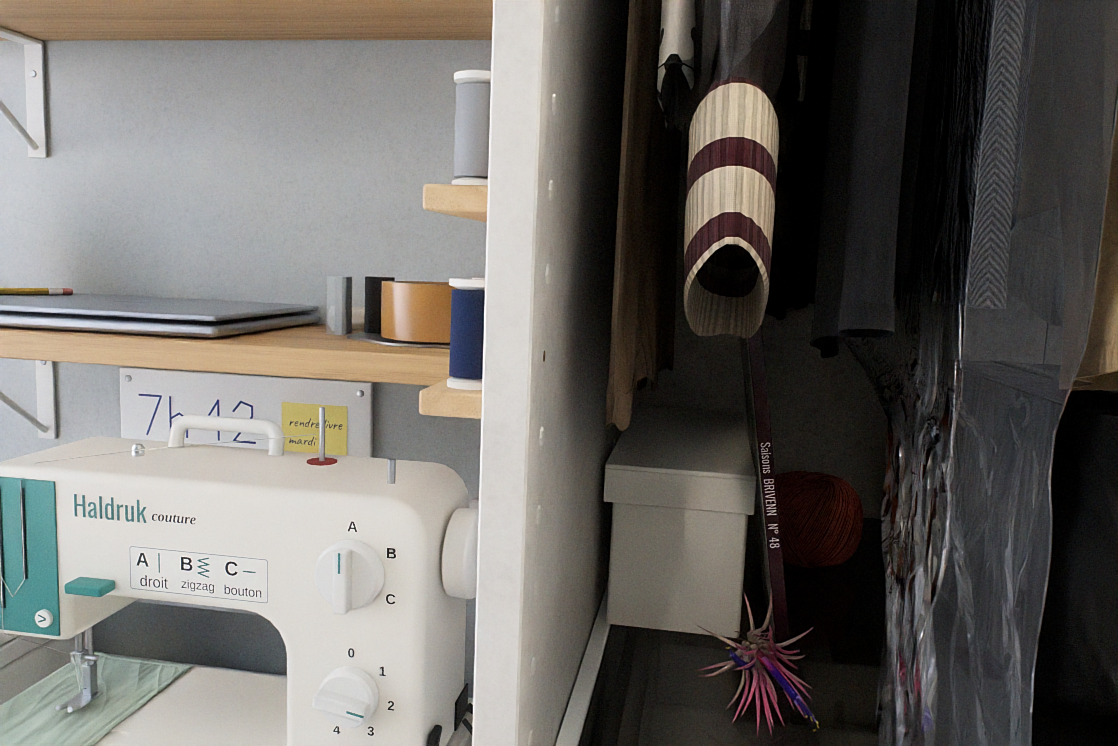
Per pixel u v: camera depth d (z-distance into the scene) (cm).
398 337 74.4
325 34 88.7
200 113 94.6
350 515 61.1
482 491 32.6
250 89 93.4
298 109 92.7
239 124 94.0
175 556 63.7
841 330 34.4
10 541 65.8
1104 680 46.6
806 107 54.5
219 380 97.0
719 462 57.5
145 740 69.5
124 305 80.9
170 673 80.2
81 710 73.1
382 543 61.0
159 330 74.0
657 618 56.7
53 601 65.8
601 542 60.3
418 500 62.6
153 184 96.5
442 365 68.9
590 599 55.7
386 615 61.6
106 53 95.6
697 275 39.9
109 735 70.4
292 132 93.1
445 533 65.5
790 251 55.6
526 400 32.0
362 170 92.4
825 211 38.9
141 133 96.0
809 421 86.5
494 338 31.9
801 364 86.0
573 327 41.6
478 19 80.9
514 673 33.3
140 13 83.5
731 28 31.2
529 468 32.8
